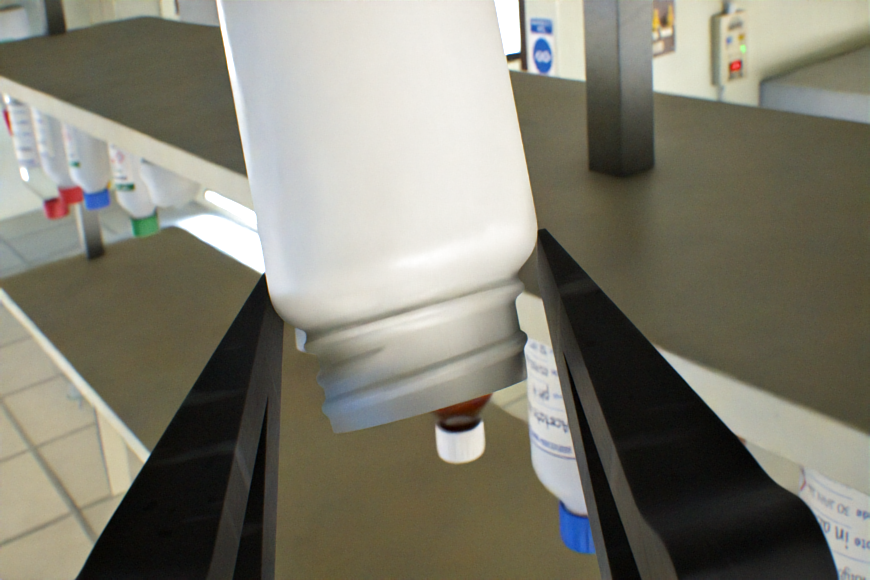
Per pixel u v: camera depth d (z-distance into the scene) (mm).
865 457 339
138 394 1210
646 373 155
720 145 651
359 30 154
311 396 1157
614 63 596
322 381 168
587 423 171
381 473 995
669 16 3381
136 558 141
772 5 3734
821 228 503
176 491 149
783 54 3824
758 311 427
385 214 153
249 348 168
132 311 1452
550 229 545
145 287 1534
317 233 156
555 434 561
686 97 776
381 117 153
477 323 161
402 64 154
